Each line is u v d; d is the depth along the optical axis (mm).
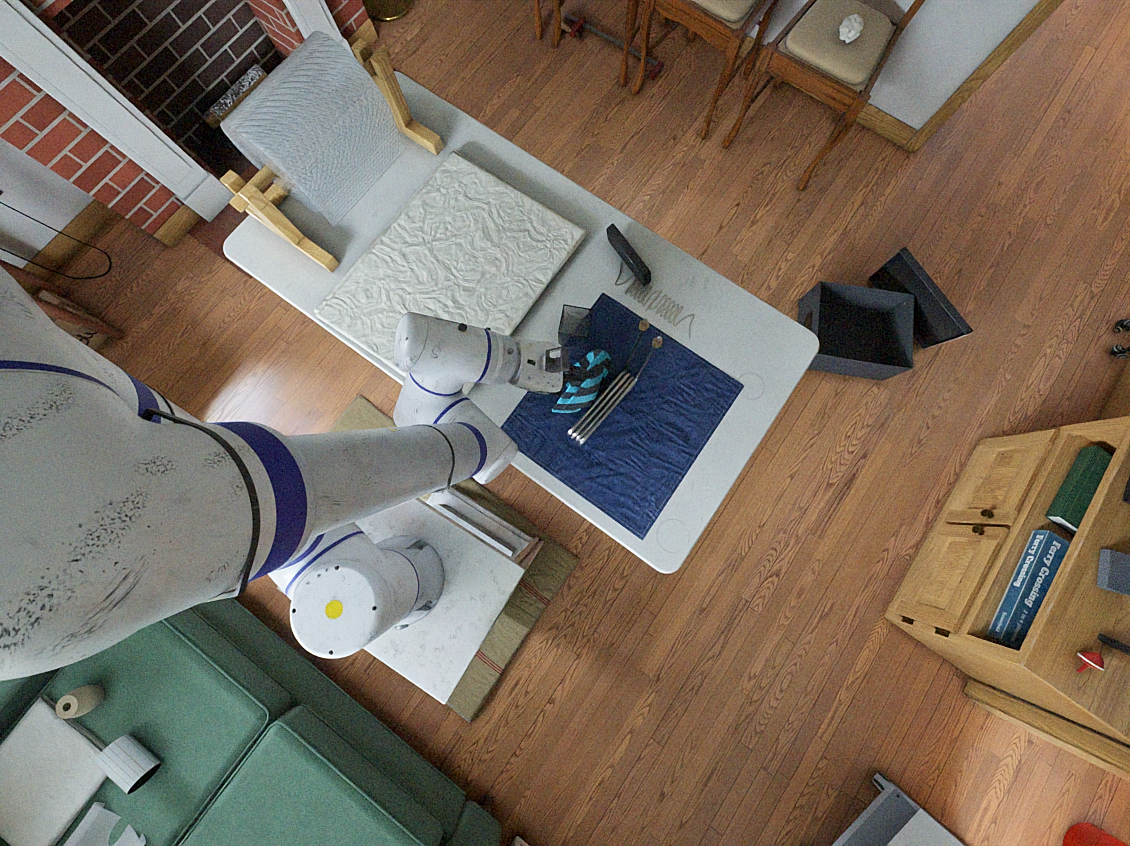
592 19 2221
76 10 1532
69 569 196
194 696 1238
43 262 1894
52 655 204
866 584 1716
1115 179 2059
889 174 2059
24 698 1252
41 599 190
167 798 1190
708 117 1996
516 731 1615
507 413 1082
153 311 1918
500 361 744
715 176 2054
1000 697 1525
